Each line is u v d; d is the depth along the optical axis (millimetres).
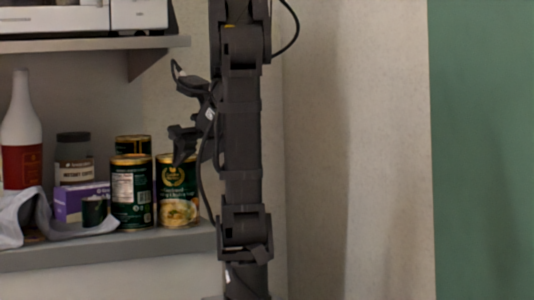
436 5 1697
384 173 1993
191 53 2416
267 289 1462
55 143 2292
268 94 2480
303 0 2357
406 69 1902
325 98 2251
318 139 2291
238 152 1457
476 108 1589
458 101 1638
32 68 2279
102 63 2333
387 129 1978
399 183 1936
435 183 1711
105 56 2336
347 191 2154
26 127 2009
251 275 1442
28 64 2276
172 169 1825
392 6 1949
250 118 1453
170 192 1825
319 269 2300
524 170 1473
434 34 1705
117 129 2341
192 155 1874
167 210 1826
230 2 1502
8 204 1752
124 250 1740
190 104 2412
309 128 2338
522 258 1482
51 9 1904
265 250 1455
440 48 1688
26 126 2009
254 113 1453
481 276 1585
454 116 1650
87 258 1719
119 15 1947
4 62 2258
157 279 1781
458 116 1639
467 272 1622
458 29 1634
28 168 2009
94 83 2325
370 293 2061
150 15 1968
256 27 1453
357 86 2099
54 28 1905
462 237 1635
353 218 2129
